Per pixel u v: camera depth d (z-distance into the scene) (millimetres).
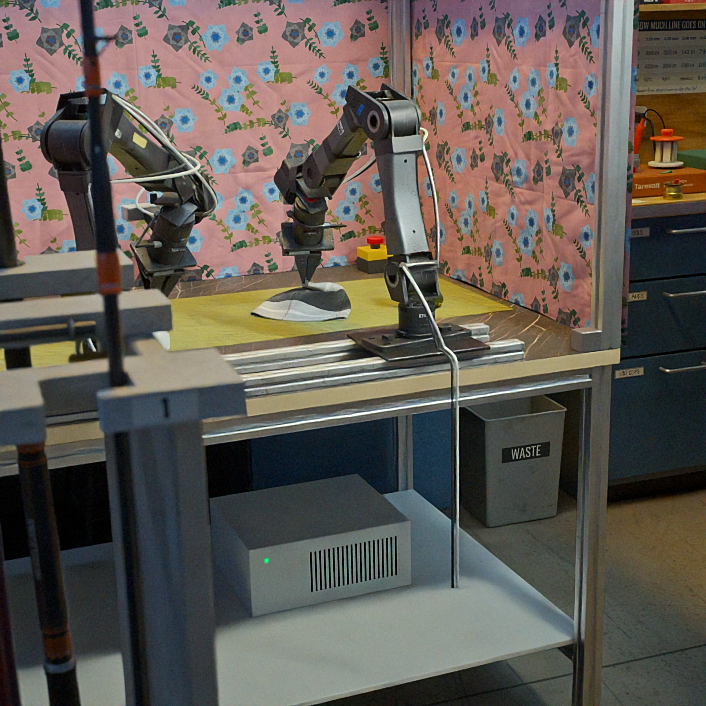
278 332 2327
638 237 3332
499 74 2463
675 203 3306
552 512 3484
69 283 895
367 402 2013
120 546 927
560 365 2126
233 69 2737
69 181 1793
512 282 2517
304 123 2828
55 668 994
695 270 3421
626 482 3548
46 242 2675
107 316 615
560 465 3681
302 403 1958
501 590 2552
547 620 2422
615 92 2035
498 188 2523
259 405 1931
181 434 653
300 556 2471
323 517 2574
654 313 3411
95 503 3679
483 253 2631
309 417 1990
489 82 2511
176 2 2655
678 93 4002
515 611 2461
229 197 2804
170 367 631
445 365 2054
